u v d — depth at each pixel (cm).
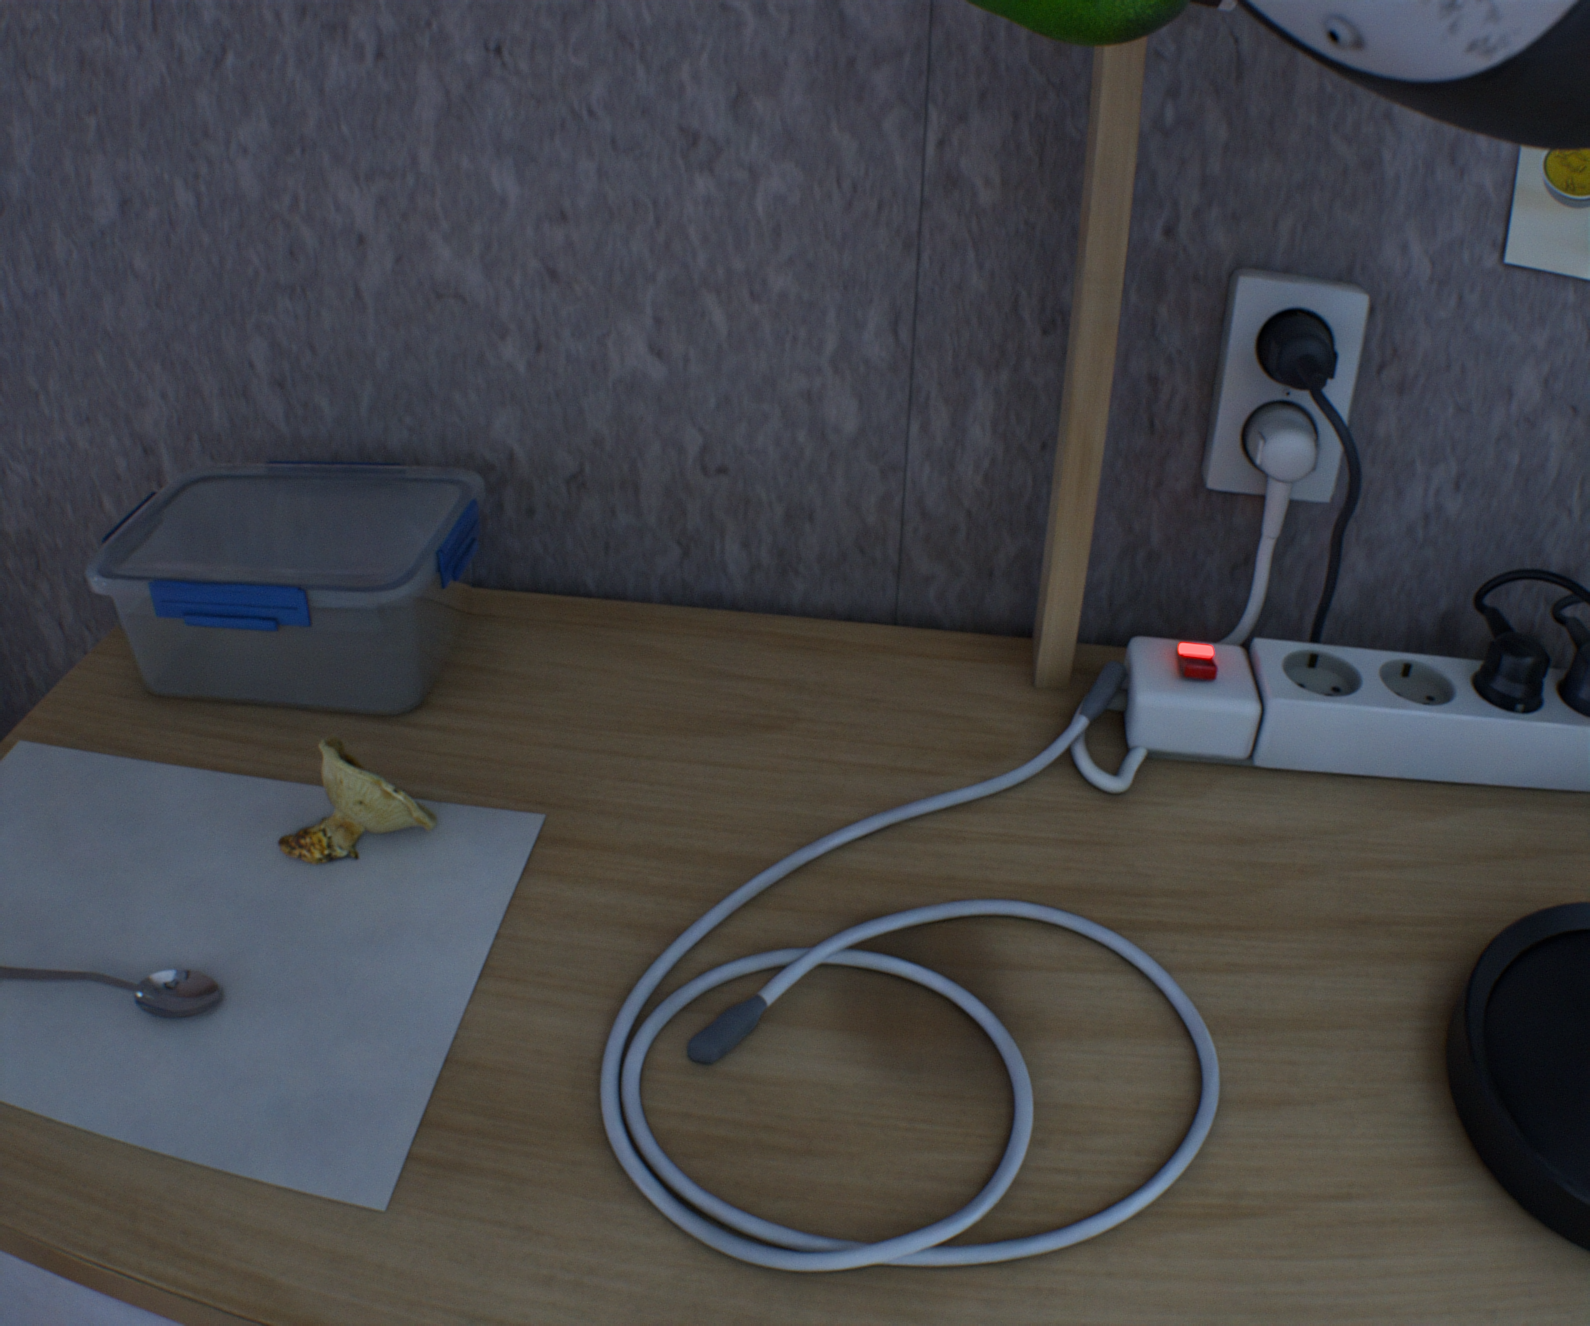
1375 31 13.1
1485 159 53.3
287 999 44.1
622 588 72.6
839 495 67.9
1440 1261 34.9
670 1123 40.7
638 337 64.7
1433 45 12.7
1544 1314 32.5
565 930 48.5
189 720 59.2
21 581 79.0
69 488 74.3
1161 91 54.6
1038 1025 45.0
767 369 64.7
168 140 61.4
